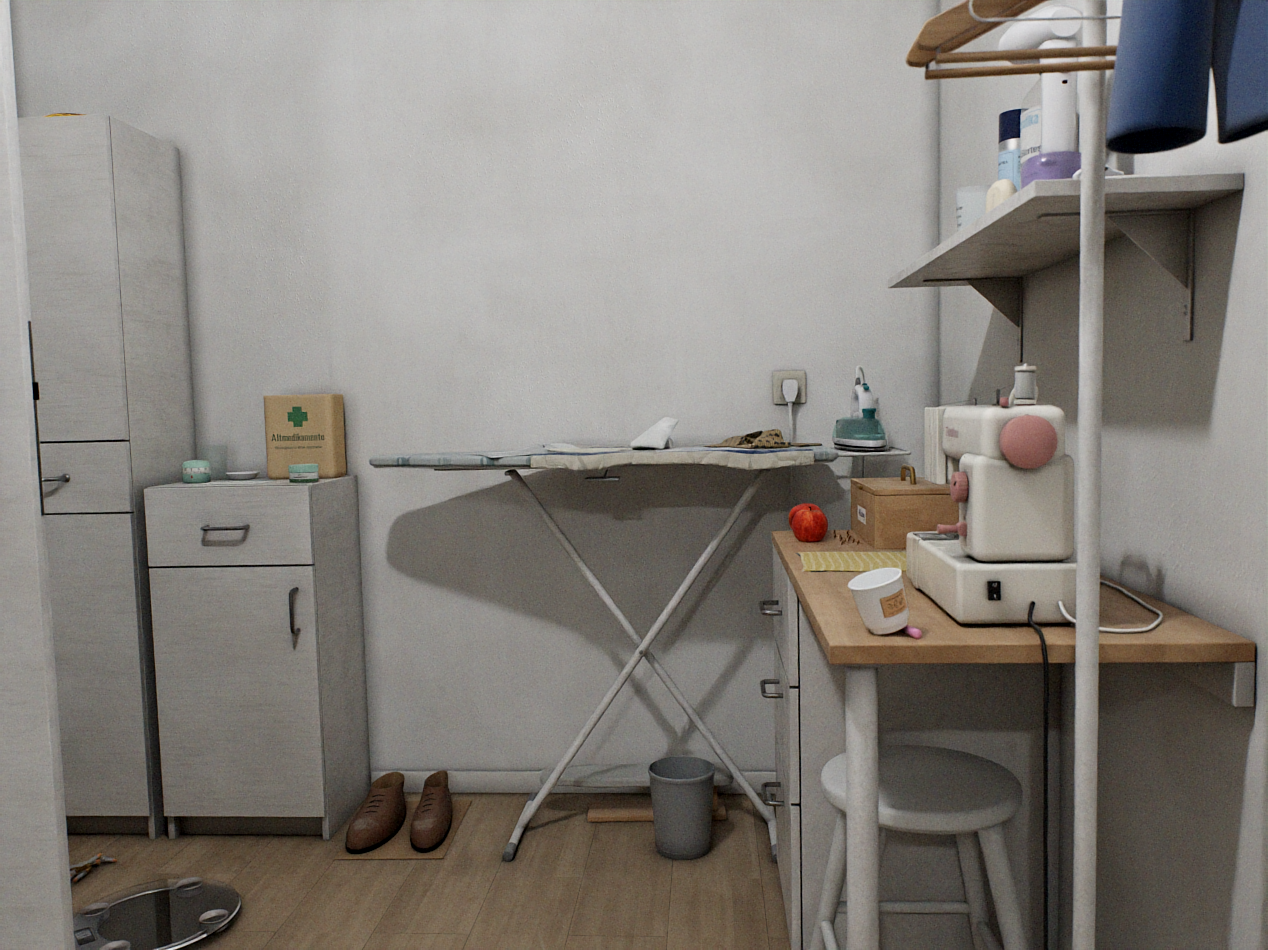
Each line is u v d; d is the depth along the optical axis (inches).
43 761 49.40
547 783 95.57
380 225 103.04
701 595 103.88
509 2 100.40
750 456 85.14
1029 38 53.16
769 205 100.29
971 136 86.68
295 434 100.52
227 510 93.19
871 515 72.73
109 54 103.49
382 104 102.04
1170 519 50.69
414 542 105.45
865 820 45.44
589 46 100.22
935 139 98.73
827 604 52.75
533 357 103.07
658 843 91.17
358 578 105.09
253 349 104.95
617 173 101.03
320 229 103.48
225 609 93.96
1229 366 44.72
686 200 100.79
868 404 91.05
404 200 102.67
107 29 103.30
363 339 104.09
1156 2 29.81
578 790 105.92
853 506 80.64
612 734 105.68
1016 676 67.11
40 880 49.92
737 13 99.03
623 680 94.21
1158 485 51.97
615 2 99.72
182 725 95.16
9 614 48.91
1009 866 56.84
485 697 106.28
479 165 101.88
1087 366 39.56
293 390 105.01
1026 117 58.15
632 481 103.41
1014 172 63.75
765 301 101.07
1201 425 47.34
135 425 94.89
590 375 102.83
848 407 101.36
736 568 103.41
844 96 98.98
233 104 103.05
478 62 101.07
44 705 49.16
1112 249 57.27
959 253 60.67
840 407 101.41
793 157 99.77
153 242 98.56
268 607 93.67
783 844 76.56
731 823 97.55
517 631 105.48
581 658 105.25
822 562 65.95
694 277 101.35
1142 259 53.38
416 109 101.85
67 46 103.71
